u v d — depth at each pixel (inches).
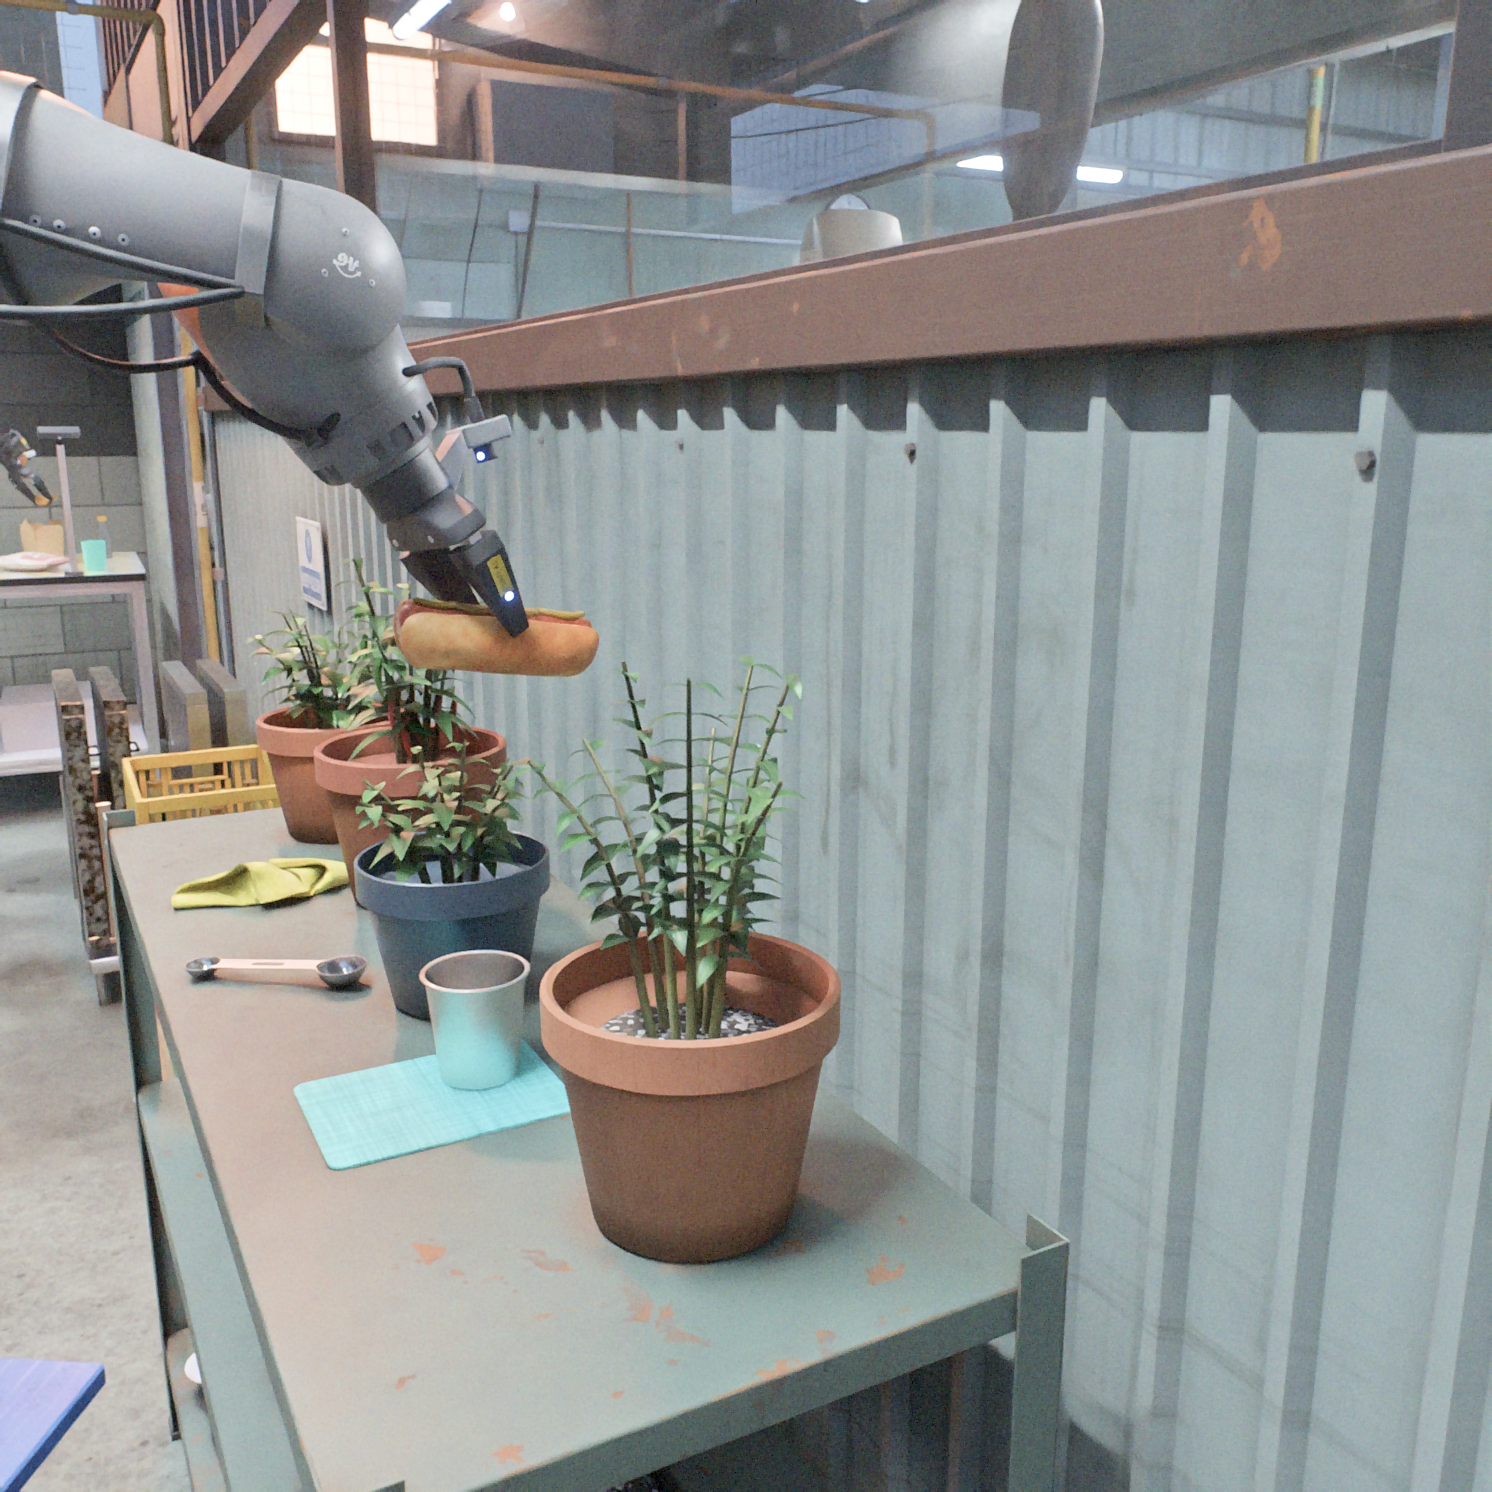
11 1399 25.15
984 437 34.89
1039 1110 35.88
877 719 40.63
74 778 121.73
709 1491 42.45
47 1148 101.01
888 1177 35.07
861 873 42.35
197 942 51.06
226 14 119.28
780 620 44.12
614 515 55.48
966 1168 38.27
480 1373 27.80
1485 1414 25.28
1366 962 26.49
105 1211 92.90
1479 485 23.44
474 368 66.14
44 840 176.29
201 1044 42.62
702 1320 29.46
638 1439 26.37
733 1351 28.46
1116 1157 33.43
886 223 51.48
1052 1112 34.67
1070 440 32.14
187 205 31.18
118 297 217.72
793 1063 30.05
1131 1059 32.59
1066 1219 34.90
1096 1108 33.89
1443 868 24.83
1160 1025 31.61
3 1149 100.87
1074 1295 35.34
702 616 50.07
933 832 38.73
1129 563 30.89
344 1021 44.30
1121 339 28.77
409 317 156.76
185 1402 66.75
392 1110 38.33
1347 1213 27.53
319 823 62.59
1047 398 32.68
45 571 183.73
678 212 259.30
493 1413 26.67
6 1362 26.15
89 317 30.03
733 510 46.24
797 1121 31.41
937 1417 41.88
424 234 238.08
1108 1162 33.71
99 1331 80.57
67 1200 94.22
